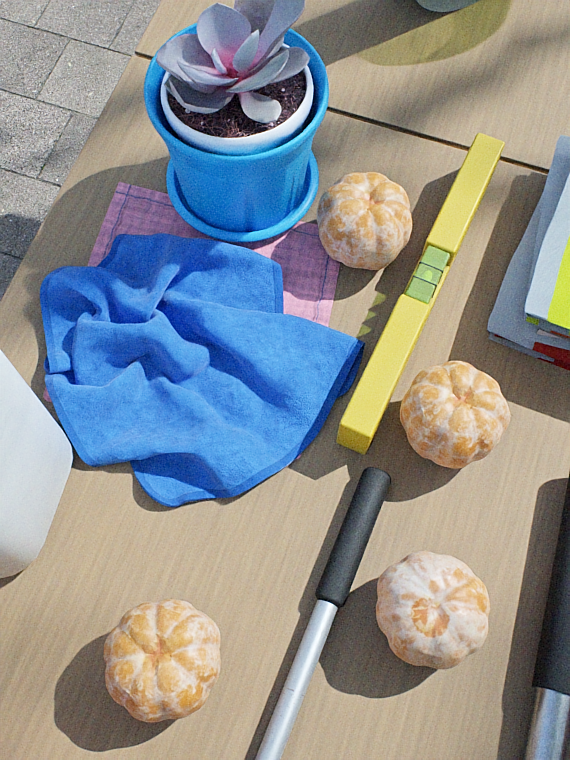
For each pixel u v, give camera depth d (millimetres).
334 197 572
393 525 542
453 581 475
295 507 546
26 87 1623
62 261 613
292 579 529
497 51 688
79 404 542
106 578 528
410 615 468
